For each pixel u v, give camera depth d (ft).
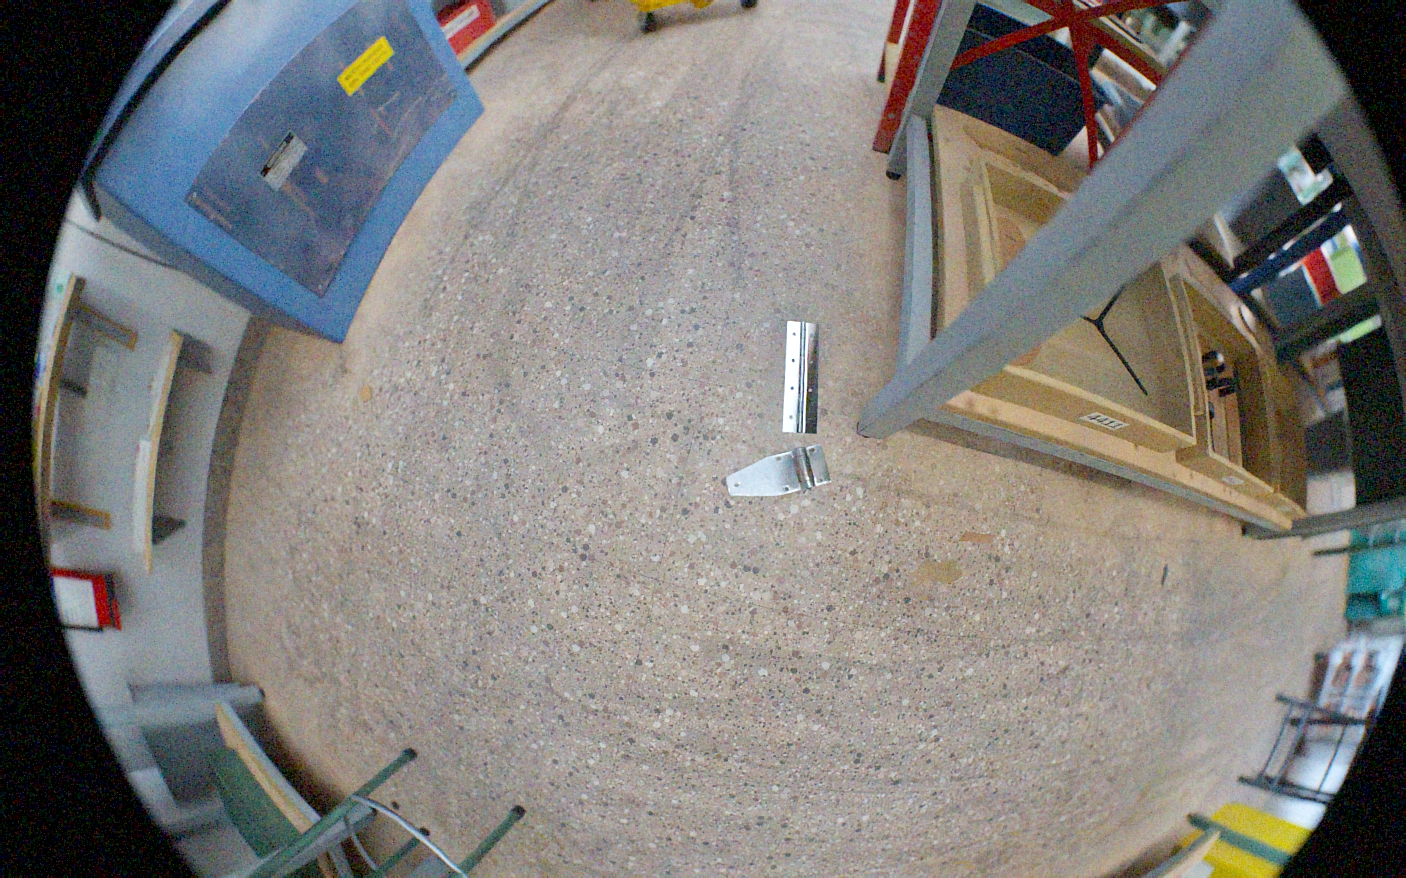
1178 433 1.012
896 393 1.372
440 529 1.846
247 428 2.013
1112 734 1.432
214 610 1.410
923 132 1.696
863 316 2.072
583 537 1.842
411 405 2.007
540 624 1.744
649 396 1.989
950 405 1.287
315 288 1.703
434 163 2.396
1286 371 2.026
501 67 2.899
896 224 2.215
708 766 1.575
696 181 2.300
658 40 2.826
